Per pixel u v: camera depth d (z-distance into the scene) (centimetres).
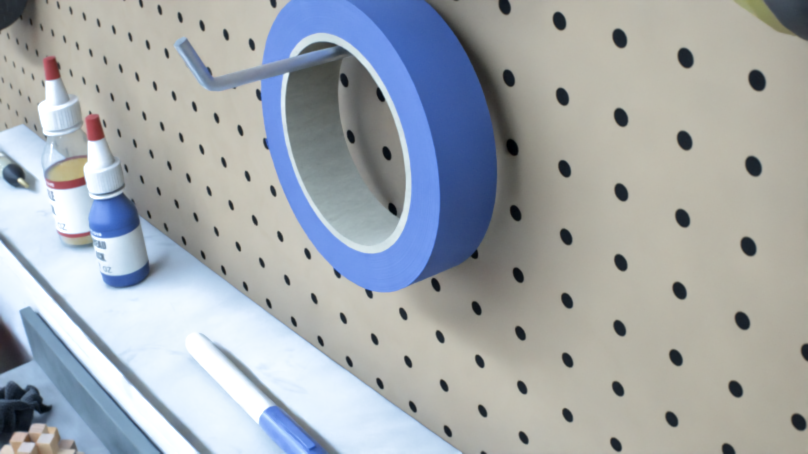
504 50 36.5
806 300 29.5
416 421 50.6
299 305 56.7
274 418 49.6
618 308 36.4
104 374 56.1
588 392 39.4
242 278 61.6
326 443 49.7
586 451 40.7
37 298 63.4
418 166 36.4
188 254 66.9
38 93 83.5
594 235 36.1
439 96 35.6
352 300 51.7
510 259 40.4
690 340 34.0
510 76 36.7
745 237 30.6
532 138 37.0
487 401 45.2
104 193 61.6
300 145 43.3
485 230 38.6
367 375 53.3
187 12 55.5
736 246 31.0
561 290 38.6
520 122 37.2
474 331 44.1
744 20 27.9
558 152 36.1
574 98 34.6
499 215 40.0
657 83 31.4
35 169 81.2
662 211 33.1
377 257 40.3
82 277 65.5
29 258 68.3
